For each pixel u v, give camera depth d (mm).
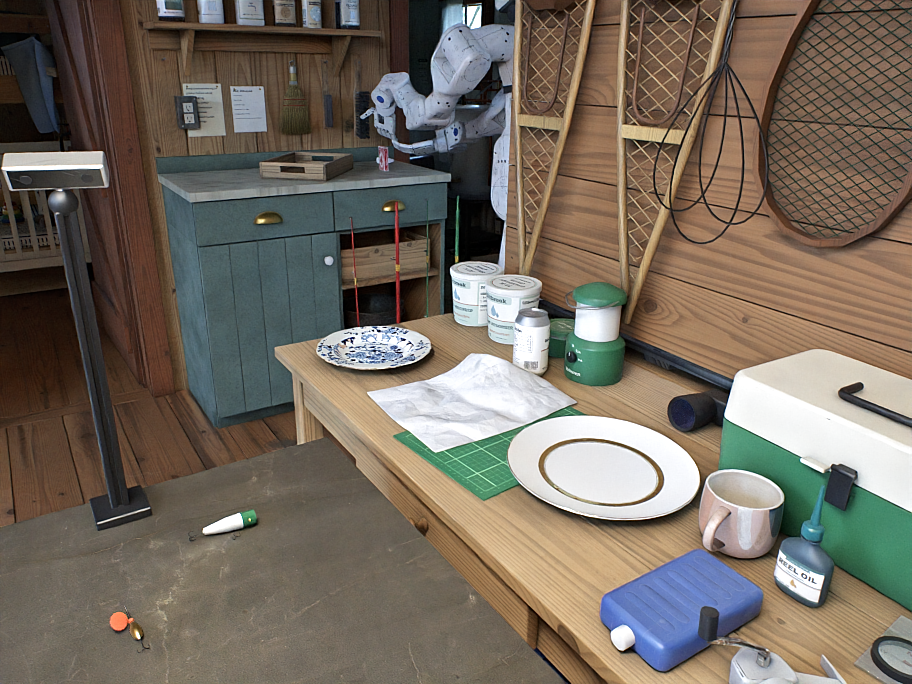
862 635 731
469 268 1581
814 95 999
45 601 711
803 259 1058
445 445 1074
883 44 911
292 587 735
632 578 807
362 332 1473
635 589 741
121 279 2831
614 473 1000
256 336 2551
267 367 2613
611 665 689
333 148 2996
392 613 703
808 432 828
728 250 1166
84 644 659
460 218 5896
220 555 781
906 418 776
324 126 2927
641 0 1188
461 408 1192
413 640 670
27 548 787
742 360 1182
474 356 1296
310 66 2836
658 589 741
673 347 1305
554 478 984
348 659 648
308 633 676
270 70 2757
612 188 1361
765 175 1072
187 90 2616
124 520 830
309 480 925
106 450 812
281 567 764
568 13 1336
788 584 778
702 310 1233
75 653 649
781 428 858
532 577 806
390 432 1119
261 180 2535
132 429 2647
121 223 2712
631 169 1260
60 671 630
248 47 2665
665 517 918
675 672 682
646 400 1242
